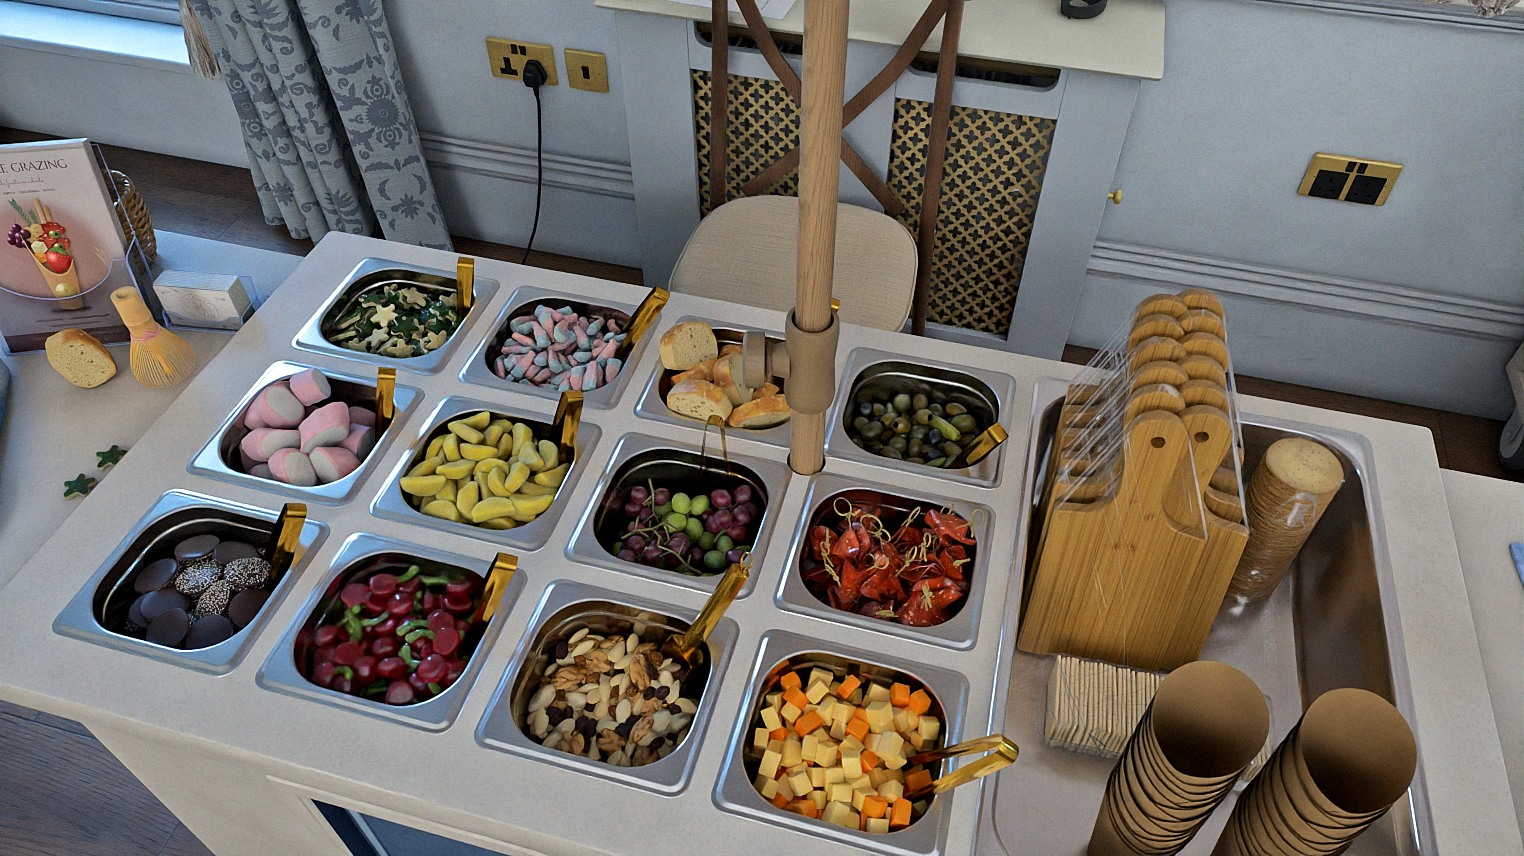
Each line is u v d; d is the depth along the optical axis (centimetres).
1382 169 185.8
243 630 87.6
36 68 268.9
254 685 84.6
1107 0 171.7
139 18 254.2
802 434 96.1
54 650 86.8
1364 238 196.9
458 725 82.3
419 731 81.9
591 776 79.4
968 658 86.4
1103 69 162.1
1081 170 177.3
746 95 186.1
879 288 166.4
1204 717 76.4
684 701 87.0
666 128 193.2
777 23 171.1
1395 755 71.3
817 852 75.7
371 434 105.4
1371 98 178.5
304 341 111.7
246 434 105.6
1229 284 208.7
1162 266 211.0
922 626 89.6
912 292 167.7
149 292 120.5
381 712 82.7
